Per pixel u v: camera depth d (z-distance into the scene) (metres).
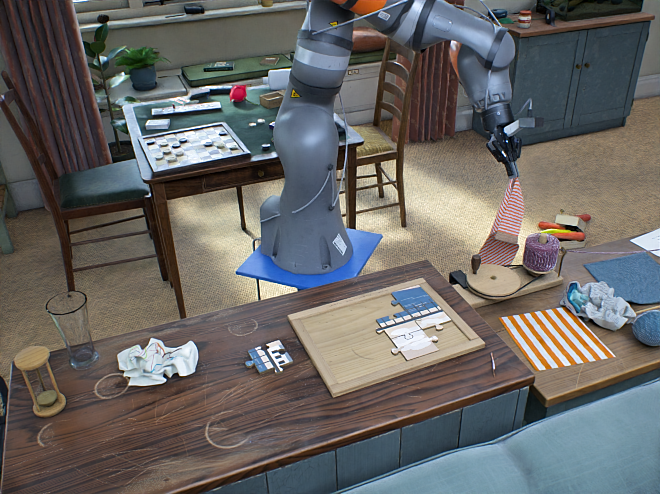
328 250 1.748
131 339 1.307
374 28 4.734
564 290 1.512
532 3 4.140
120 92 3.949
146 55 3.924
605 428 1.050
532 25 3.822
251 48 4.475
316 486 1.114
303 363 1.232
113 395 1.172
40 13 3.105
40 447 1.072
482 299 1.488
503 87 1.478
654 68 4.803
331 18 1.499
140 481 1.008
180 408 1.140
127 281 2.952
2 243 3.150
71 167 3.521
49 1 3.050
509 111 1.493
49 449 1.068
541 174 3.793
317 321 1.335
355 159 2.522
